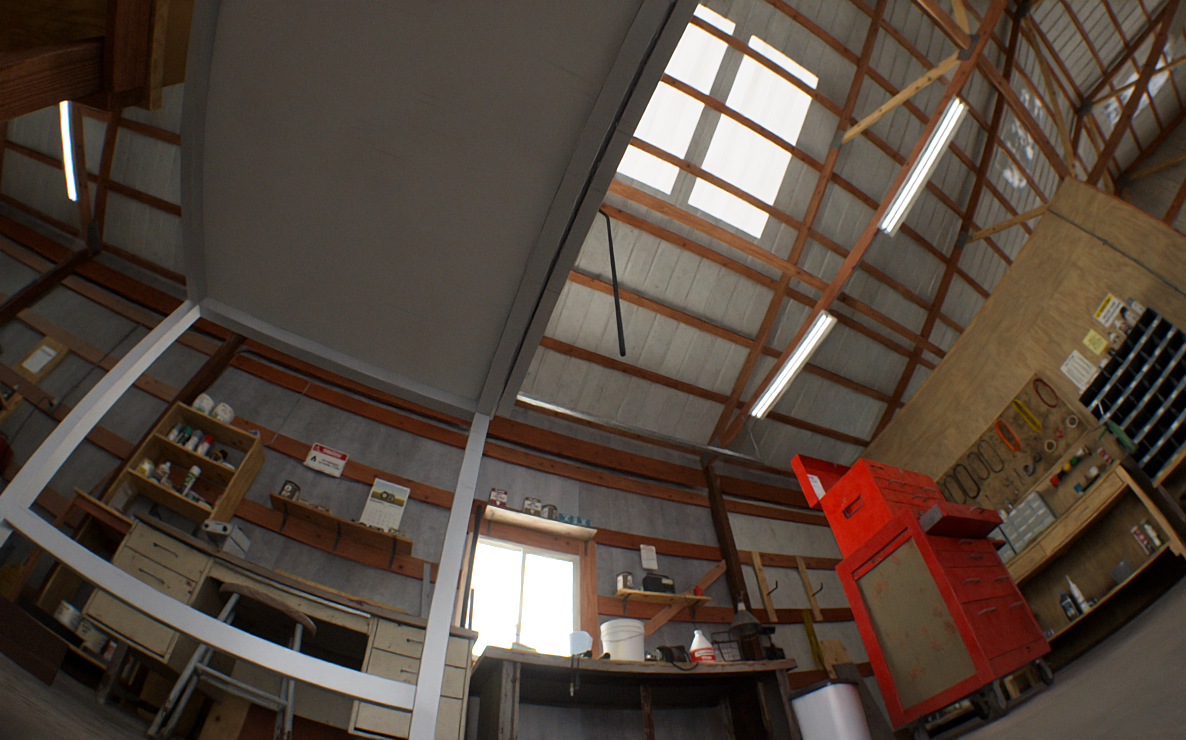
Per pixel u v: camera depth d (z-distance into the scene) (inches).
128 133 102.12
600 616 115.19
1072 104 183.35
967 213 182.71
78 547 11.98
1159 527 63.43
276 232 27.55
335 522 94.72
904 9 150.36
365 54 22.06
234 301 30.18
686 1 21.56
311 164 25.31
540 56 23.54
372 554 98.37
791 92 154.12
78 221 103.10
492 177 27.43
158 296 113.21
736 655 95.19
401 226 28.60
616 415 177.41
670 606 123.56
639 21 21.69
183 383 101.55
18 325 69.16
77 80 13.92
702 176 155.20
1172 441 64.54
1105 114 183.10
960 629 43.30
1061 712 12.91
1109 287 95.47
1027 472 110.25
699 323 170.77
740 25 142.30
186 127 20.86
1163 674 6.08
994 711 33.95
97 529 55.04
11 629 10.40
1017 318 129.64
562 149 26.83
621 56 22.75
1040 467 106.21
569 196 27.22
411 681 47.73
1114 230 95.23
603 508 148.32
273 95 22.28
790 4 142.66
